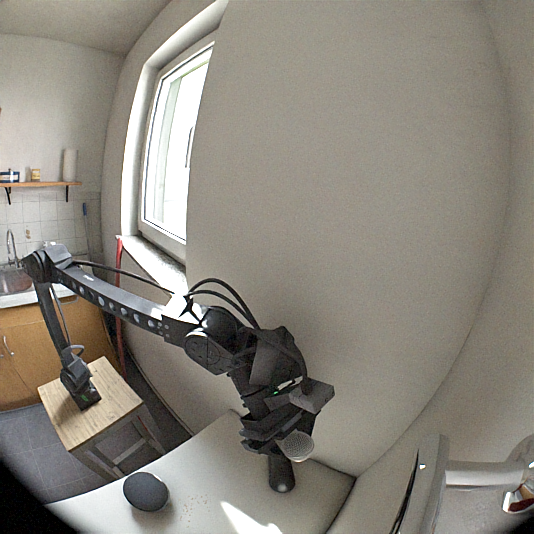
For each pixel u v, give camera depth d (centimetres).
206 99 41.3
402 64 20.8
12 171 51.6
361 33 22.8
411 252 22.7
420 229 22.0
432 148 20.5
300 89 28.9
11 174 50.9
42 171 79.0
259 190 34.1
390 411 23.5
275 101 31.4
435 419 15.1
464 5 13.7
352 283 26.8
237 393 43.6
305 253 30.3
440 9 15.9
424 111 20.4
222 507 15.1
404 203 22.8
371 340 25.5
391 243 23.9
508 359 8.7
